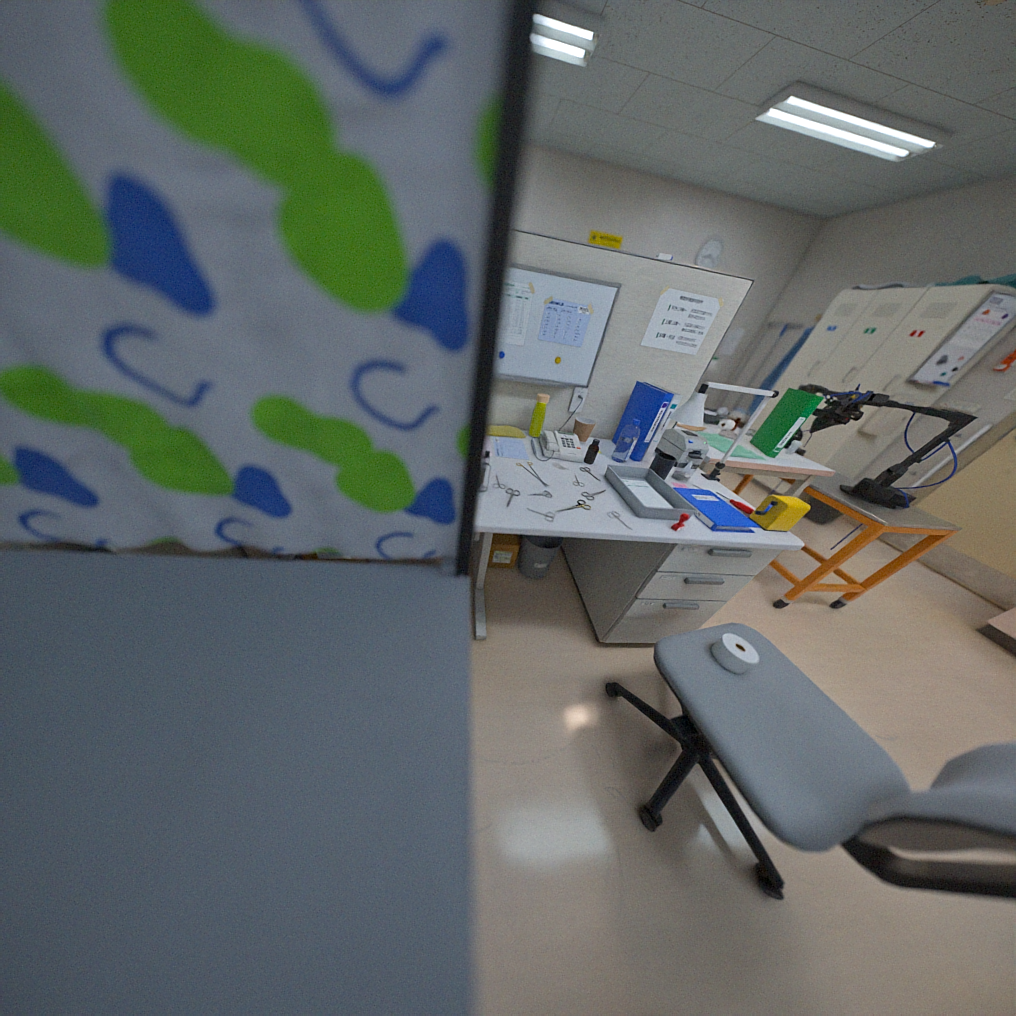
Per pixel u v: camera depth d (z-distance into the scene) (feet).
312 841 0.892
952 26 4.064
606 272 3.555
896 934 2.395
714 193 9.317
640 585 3.330
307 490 1.574
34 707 1.056
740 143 7.033
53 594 1.399
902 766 3.442
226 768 0.996
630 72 5.624
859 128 5.858
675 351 4.169
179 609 1.424
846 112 5.492
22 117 0.782
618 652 4.151
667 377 4.388
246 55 0.733
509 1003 1.928
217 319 1.068
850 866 2.686
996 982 2.268
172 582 1.537
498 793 2.761
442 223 0.962
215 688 1.180
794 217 9.808
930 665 4.738
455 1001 0.718
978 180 6.927
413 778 1.041
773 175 8.050
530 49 0.674
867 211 8.862
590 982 2.030
